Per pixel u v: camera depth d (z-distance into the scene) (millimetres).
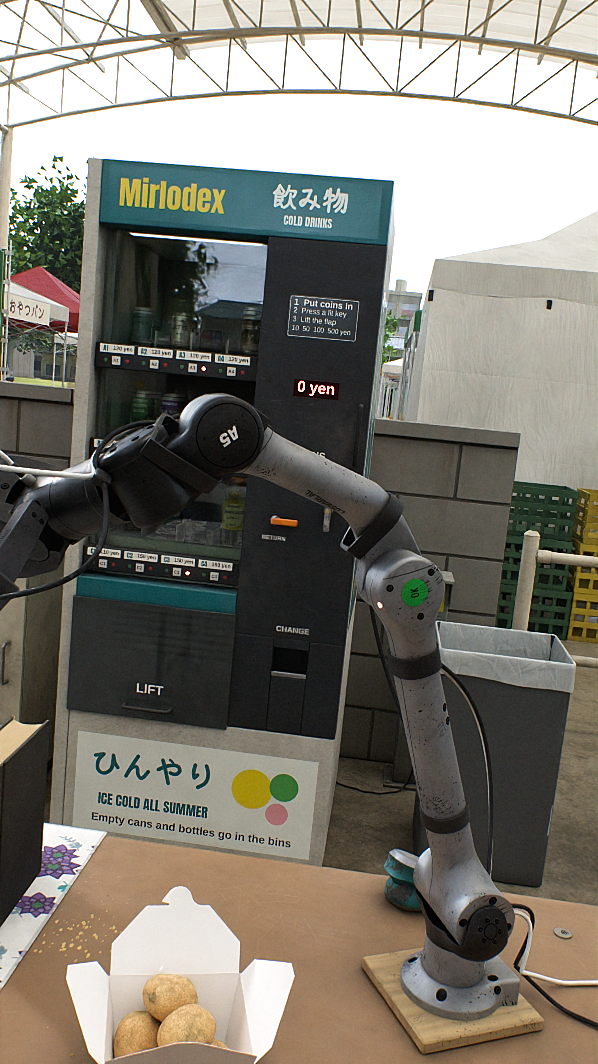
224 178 2184
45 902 1075
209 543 2561
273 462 799
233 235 2232
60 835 1233
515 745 2545
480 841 2596
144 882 1141
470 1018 922
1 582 770
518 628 3601
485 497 3216
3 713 2716
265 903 1120
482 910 900
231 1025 862
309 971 996
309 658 2327
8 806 1002
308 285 2199
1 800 984
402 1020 923
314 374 2227
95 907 1077
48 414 3337
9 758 990
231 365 2275
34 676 2794
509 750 2549
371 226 2165
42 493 834
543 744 2537
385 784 3180
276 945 1037
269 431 799
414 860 1140
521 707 2528
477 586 3262
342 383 2223
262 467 799
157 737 2399
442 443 3206
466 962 934
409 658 865
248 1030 805
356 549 859
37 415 3342
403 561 834
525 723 2533
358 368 2214
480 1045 906
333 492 820
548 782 2551
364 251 2175
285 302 2210
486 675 2521
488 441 3173
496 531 3229
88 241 2239
